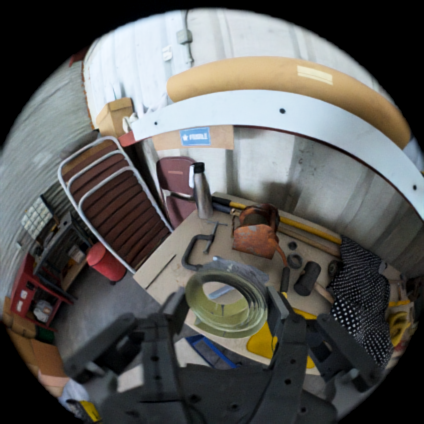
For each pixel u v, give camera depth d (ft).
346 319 0.478
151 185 3.593
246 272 0.244
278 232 1.516
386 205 0.597
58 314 2.431
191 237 1.599
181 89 0.535
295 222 1.475
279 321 0.195
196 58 0.610
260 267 1.246
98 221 1.810
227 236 1.555
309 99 0.256
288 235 1.425
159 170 2.705
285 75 0.233
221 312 0.310
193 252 1.450
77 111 1.530
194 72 0.396
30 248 1.637
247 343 0.783
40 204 1.716
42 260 1.705
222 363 2.161
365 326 0.404
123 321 0.171
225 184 2.244
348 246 1.094
